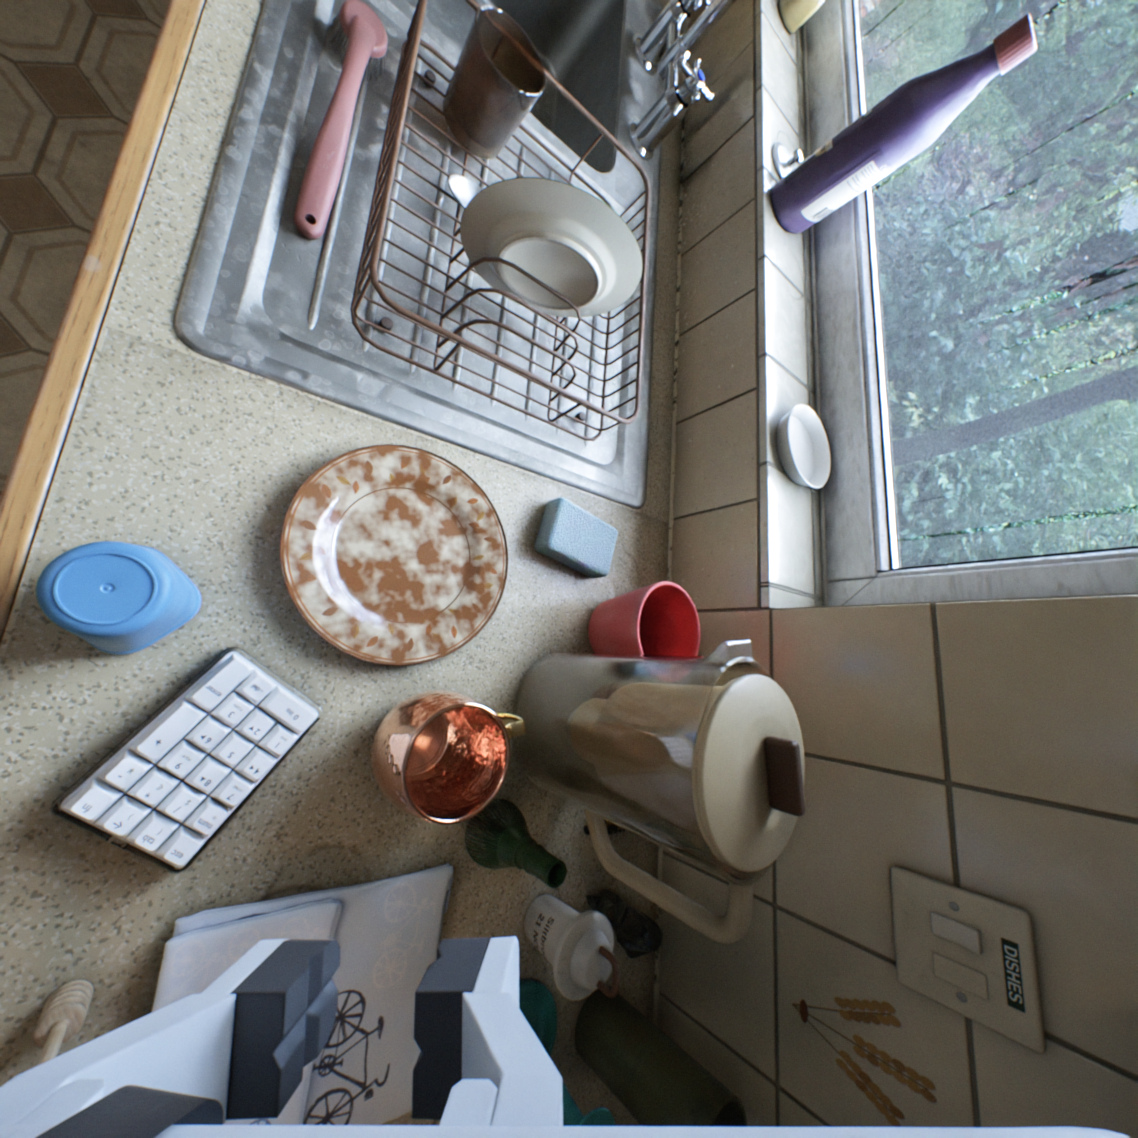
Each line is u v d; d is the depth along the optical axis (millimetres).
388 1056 369
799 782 303
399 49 497
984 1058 338
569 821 511
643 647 580
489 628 479
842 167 593
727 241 689
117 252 332
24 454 293
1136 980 294
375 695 404
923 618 416
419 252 484
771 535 554
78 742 293
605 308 518
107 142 1040
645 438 660
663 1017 543
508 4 806
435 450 465
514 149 582
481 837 448
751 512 573
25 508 290
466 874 435
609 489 604
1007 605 374
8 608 282
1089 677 332
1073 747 332
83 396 313
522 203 393
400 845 402
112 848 297
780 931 461
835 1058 408
